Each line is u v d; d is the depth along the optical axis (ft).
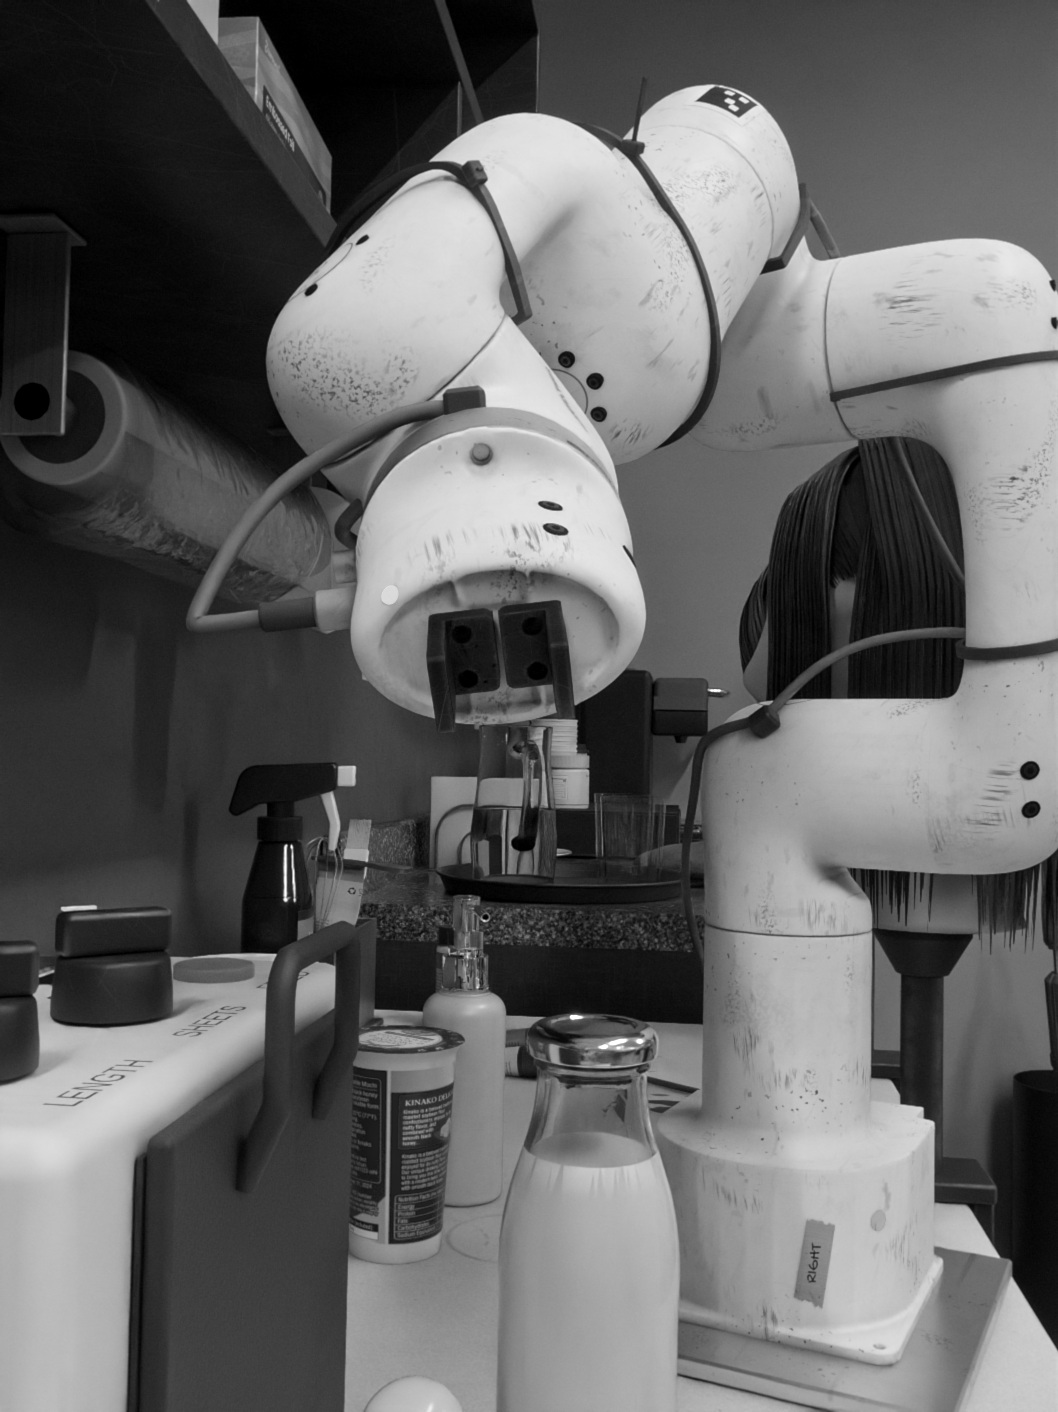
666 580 8.795
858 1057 2.021
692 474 8.802
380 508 1.176
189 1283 0.886
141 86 1.441
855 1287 1.909
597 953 4.514
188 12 1.376
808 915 1.993
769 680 2.651
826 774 1.962
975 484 1.782
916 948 2.623
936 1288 2.104
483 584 1.046
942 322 1.759
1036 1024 8.383
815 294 1.862
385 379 1.228
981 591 1.804
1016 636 1.779
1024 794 1.822
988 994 8.427
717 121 1.723
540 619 1.035
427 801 6.535
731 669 8.717
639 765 7.975
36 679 2.618
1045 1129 7.723
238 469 2.376
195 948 3.485
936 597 2.435
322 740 4.657
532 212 1.359
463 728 7.537
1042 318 1.751
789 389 1.895
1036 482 1.752
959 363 1.755
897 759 1.911
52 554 2.675
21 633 2.557
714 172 1.651
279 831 3.383
